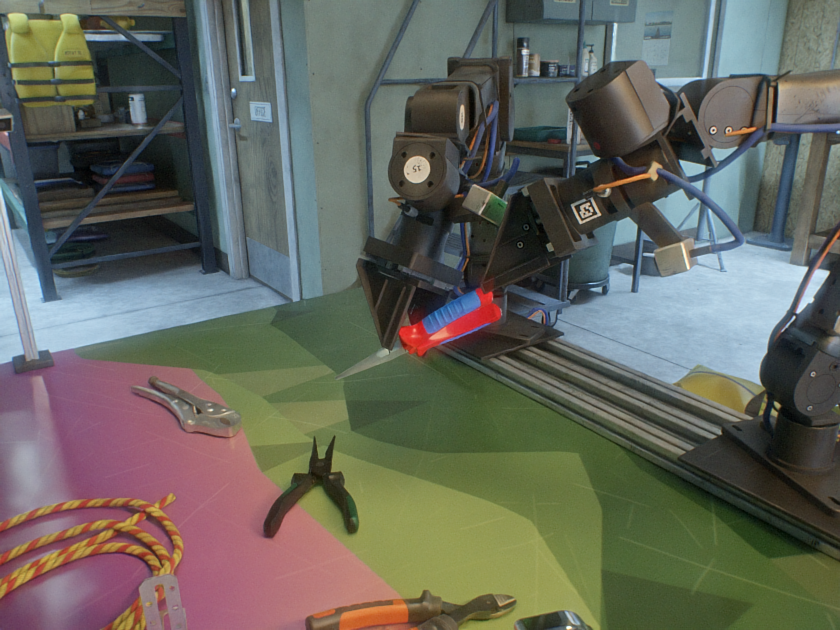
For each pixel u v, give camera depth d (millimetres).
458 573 668
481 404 1005
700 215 4550
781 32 4952
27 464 869
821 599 625
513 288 3688
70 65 3676
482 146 982
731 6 4546
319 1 2960
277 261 4005
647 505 766
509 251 658
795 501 707
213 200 4517
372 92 3128
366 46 3144
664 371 2983
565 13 3398
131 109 4390
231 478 832
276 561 689
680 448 829
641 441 855
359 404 1012
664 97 568
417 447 893
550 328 1193
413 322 785
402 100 3331
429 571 671
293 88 3180
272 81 3548
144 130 4187
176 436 931
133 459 877
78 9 3724
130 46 5139
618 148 581
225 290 4213
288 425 955
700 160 612
